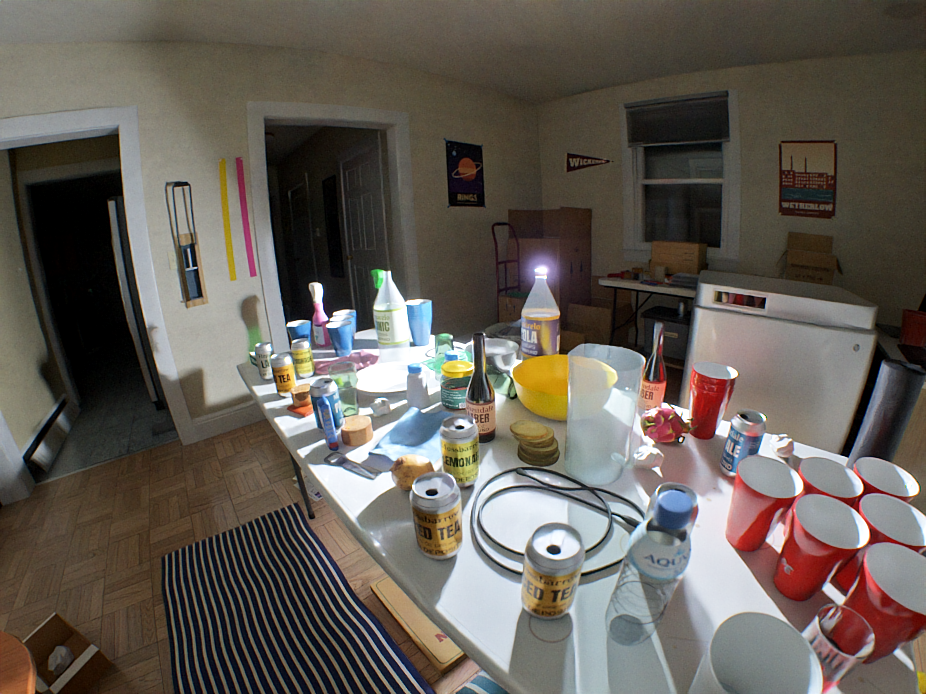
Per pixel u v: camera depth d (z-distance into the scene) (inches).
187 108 65.40
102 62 49.10
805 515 13.06
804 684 6.28
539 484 24.27
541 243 133.24
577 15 68.81
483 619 14.73
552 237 158.22
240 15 56.56
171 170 67.41
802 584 11.19
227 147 74.72
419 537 18.13
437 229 123.11
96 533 48.53
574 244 134.77
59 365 97.82
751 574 13.98
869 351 32.61
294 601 42.23
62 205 159.86
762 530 14.39
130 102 56.29
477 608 15.37
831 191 71.99
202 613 37.88
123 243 83.21
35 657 23.63
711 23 61.23
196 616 37.17
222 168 75.40
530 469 25.85
